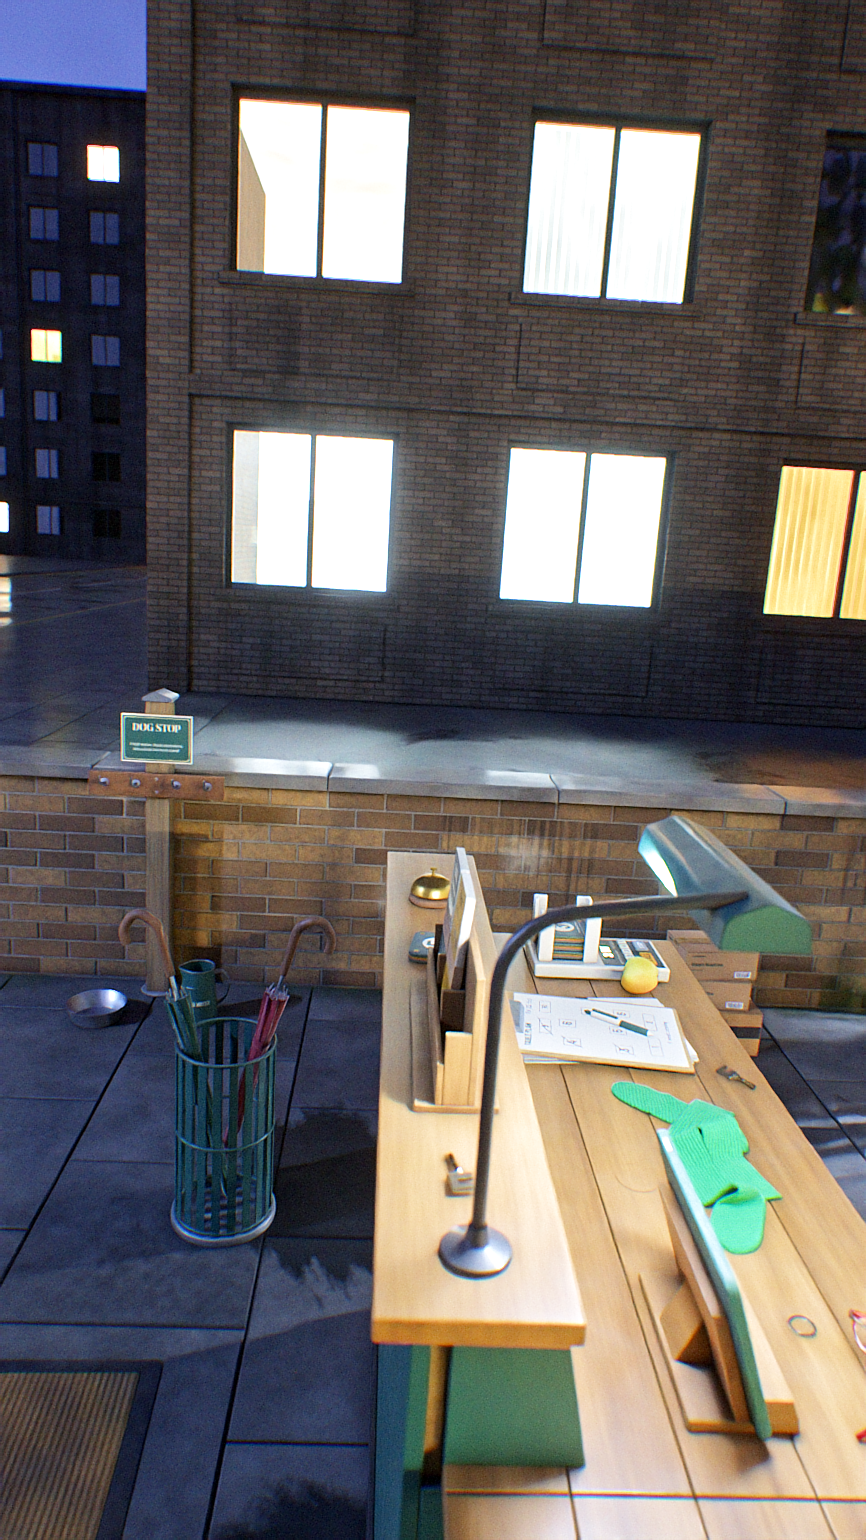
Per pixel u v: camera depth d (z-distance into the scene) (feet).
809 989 13.335
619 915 2.753
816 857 12.911
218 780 11.968
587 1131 4.675
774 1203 4.227
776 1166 4.491
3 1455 6.188
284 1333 7.327
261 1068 8.026
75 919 12.794
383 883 12.828
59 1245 8.083
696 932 12.328
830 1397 3.248
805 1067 11.735
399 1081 3.932
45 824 12.510
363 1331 7.392
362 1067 11.127
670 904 2.750
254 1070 8.334
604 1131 4.683
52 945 12.865
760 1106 4.985
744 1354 2.925
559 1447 2.926
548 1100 4.921
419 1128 3.621
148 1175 9.030
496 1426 2.903
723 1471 2.959
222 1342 7.208
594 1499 2.846
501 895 12.897
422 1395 2.876
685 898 2.756
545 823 12.700
